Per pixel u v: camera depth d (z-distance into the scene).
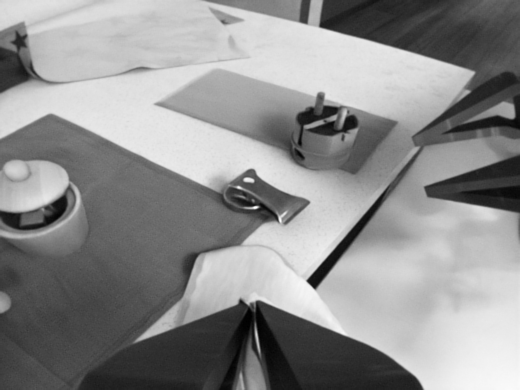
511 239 0.393
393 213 0.414
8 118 0.376
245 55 0.469
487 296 0.346
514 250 0.383
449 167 0.467
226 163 0.336
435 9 2.897
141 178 0.320
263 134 0.361
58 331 0.228
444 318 0.331
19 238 0.224
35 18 0.536
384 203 0.424
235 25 0.535
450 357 0.305
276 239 0.283
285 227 0.291
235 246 0.266
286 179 0.325
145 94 0.407
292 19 2.005
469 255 0.378
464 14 2.862
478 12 2.918
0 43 0.417
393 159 0.346
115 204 0.300
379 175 0.331
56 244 0.244
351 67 0.459
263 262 0.255
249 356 0.138
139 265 0.263
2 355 0.214
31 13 0.526
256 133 0.362
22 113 0.382
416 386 0.064
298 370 0.071
